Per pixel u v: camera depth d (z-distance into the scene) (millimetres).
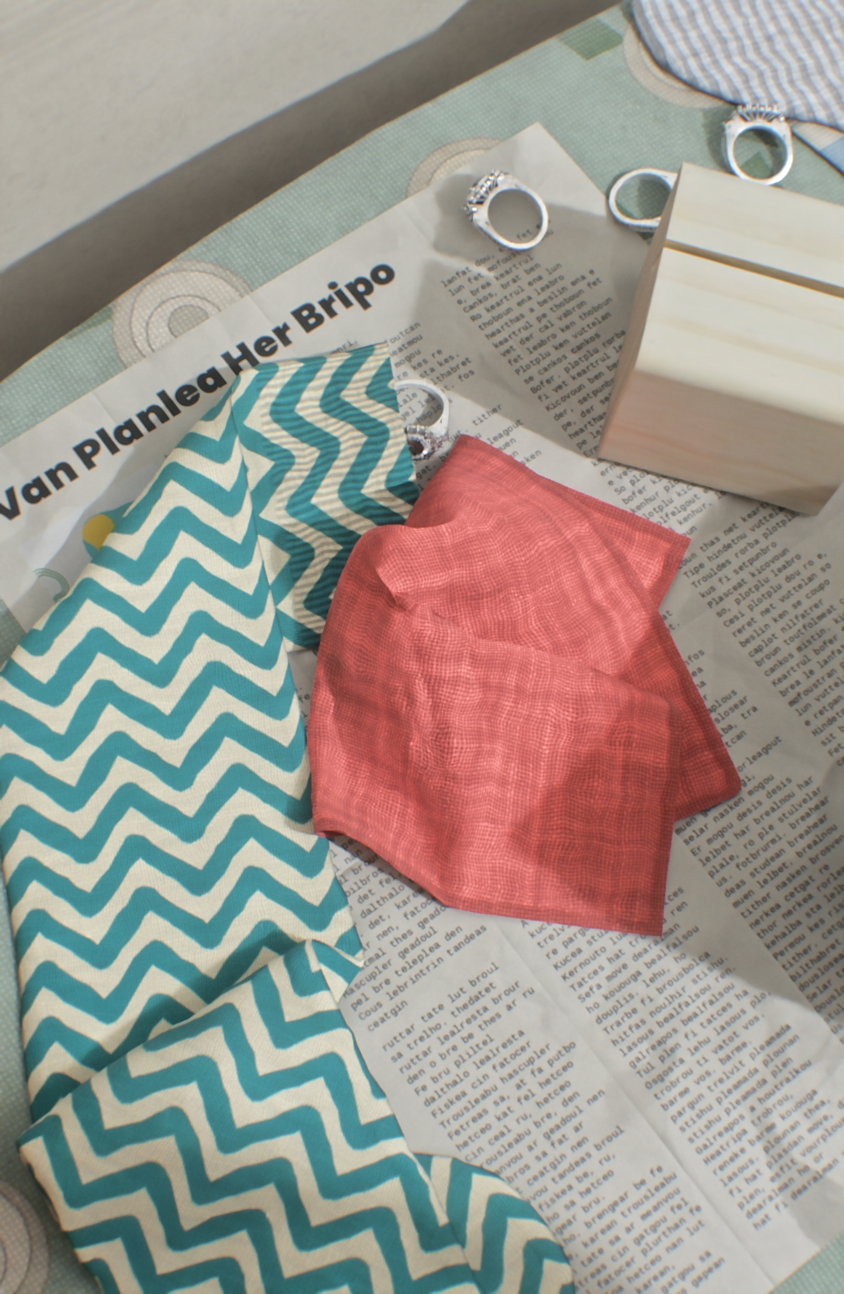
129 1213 405
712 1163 429
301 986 419
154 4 497
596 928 444
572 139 518
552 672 448
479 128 517
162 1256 409
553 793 447
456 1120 429
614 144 519
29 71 489
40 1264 411
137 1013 429
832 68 525
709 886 451
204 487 457
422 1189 419
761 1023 441
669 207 452
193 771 449
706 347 428
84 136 535
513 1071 433
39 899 435
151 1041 417
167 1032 417
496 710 441
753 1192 428
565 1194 425
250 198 632
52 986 427
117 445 477
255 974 423
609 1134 430
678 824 455
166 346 488
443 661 433
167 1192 406
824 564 481
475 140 516
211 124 573
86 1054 424
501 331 496
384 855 436
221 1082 412
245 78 561
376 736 447
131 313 490
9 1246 412
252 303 493
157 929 436
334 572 468
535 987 440
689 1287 419
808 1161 431
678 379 429
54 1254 412
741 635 473
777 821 457
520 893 445
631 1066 435
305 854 444
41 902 435
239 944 435
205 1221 410
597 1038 437
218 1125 410
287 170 631
